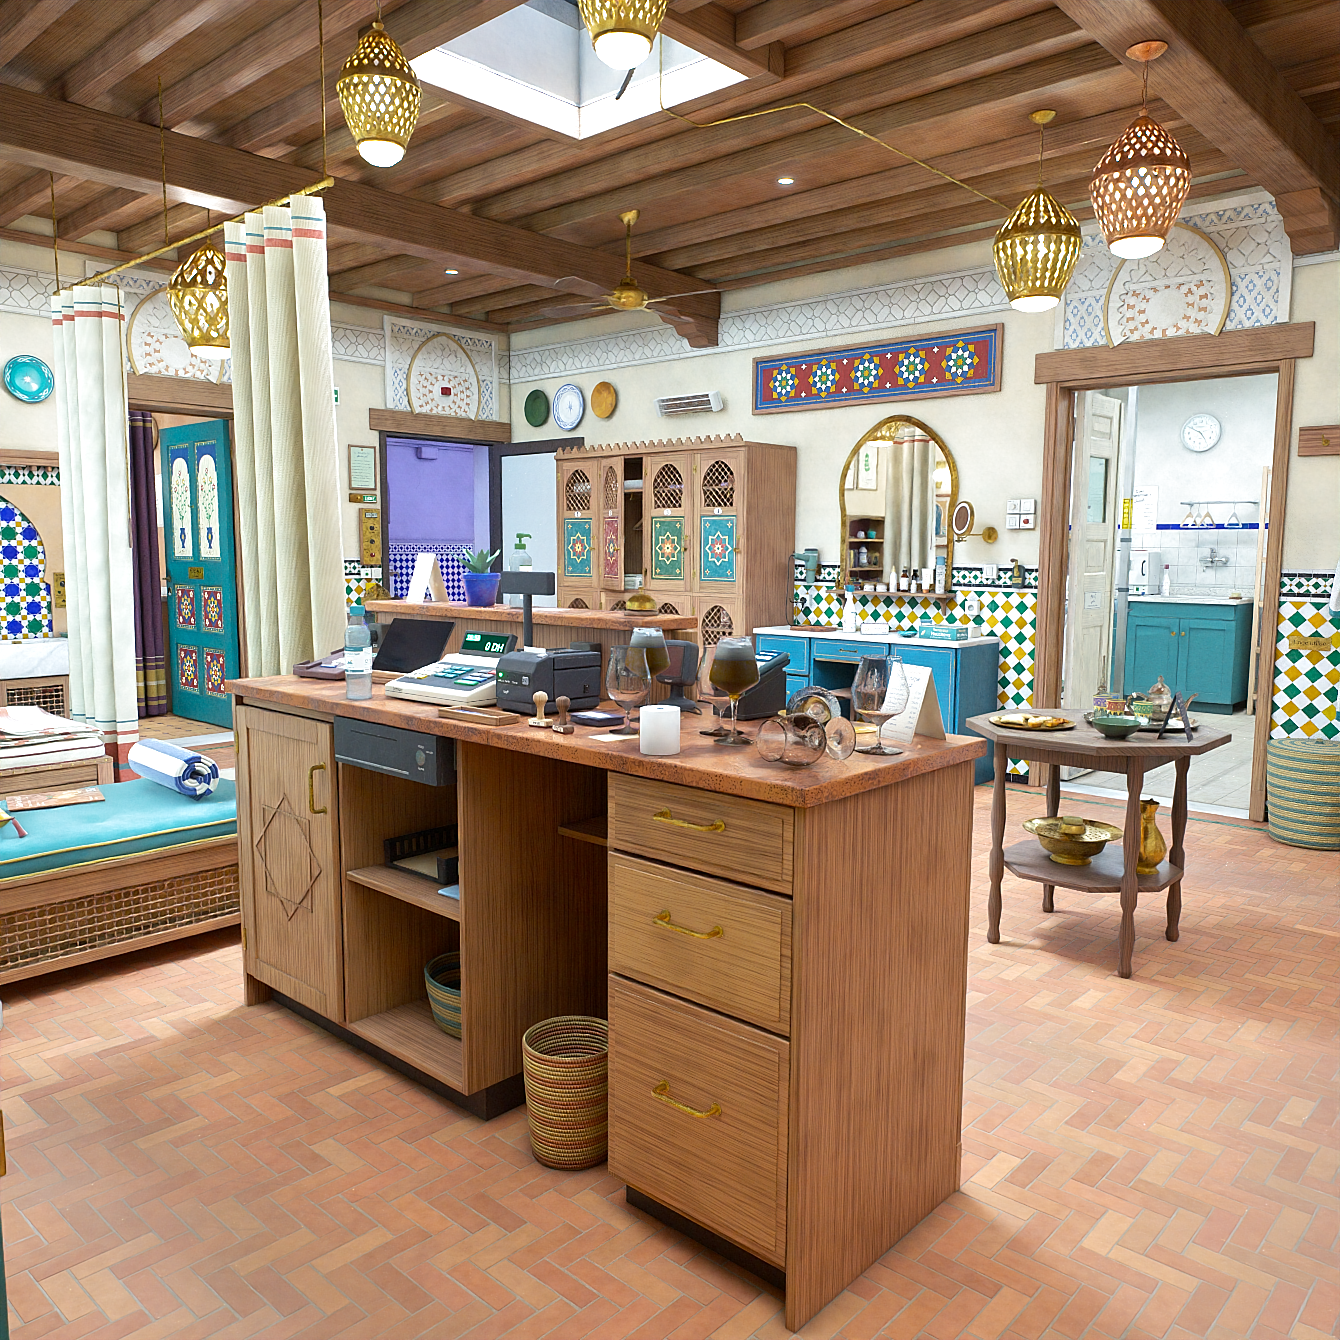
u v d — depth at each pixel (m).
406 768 2.406
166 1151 2.329
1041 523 5.805
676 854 1.894
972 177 5.349
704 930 1.861
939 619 6.276
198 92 4.214
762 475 6.612
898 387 6.321
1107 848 3.732
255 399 3.784
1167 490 9.225
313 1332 1.796
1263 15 3.573
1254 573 8.826
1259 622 8.831
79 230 5.995
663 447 6.903
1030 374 5.800
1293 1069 2.725
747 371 7.061
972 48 3.885
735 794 1.773
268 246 3.652
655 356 7.574
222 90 4.156
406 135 2.783
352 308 7.587
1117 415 6.167
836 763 1.863
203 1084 2.619
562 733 2.138
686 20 3.571
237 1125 2.434
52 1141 2.365
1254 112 3.747
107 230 6.376
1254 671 8.510
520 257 5.917
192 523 7.770
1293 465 5.004
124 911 3.364
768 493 6.670
